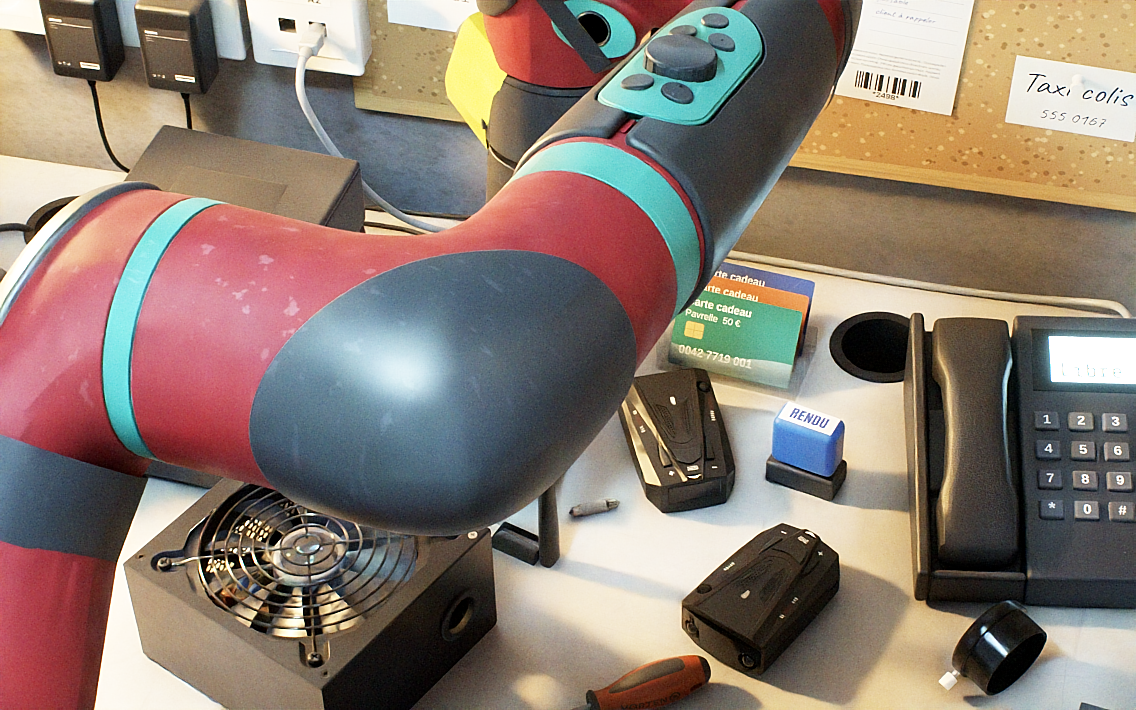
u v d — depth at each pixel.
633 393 1.563
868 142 1.623
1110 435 1.497
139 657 1.453
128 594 1.490
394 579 1.404
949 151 1.612
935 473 1.496
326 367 0.845
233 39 1.662
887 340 1.669
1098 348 1.531
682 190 0.958
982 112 1.583
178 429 0.884
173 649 1.420
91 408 0.894
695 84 1.002
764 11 1.064
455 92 1.303
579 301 0.878
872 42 1.565
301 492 0.873
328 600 1.383
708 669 1.413
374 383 0.838
